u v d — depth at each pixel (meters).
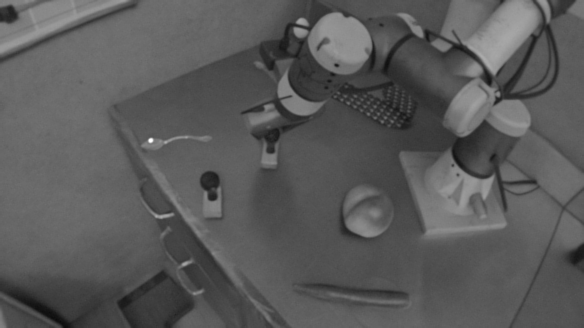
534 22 0.309
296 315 0.449
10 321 0.619
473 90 0.301
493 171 0.505
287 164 0.629
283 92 0.420
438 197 0.571
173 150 0.626
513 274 0.507
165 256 1.310
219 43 0.854
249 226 0.537
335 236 0.539
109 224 0.967
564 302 0.470
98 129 0.747
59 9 0.499
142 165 0.608
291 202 0.575
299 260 0.506
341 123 0.716
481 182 0.522
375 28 0.358
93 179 0.822
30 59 0.522
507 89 0.324
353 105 0.757
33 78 0.549
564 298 0.475
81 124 0.702
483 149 0.477
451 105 0.312
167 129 0.660
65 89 0.620
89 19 0.554
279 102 0.447
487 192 0.545
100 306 1.164
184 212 0.541
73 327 1.084
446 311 0.463
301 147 0.660
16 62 0.504
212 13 0.777
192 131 0.663
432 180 0.580
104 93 0.702
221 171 0.604
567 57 0.509
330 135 0.689
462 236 0.555
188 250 0.764
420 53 0.337
